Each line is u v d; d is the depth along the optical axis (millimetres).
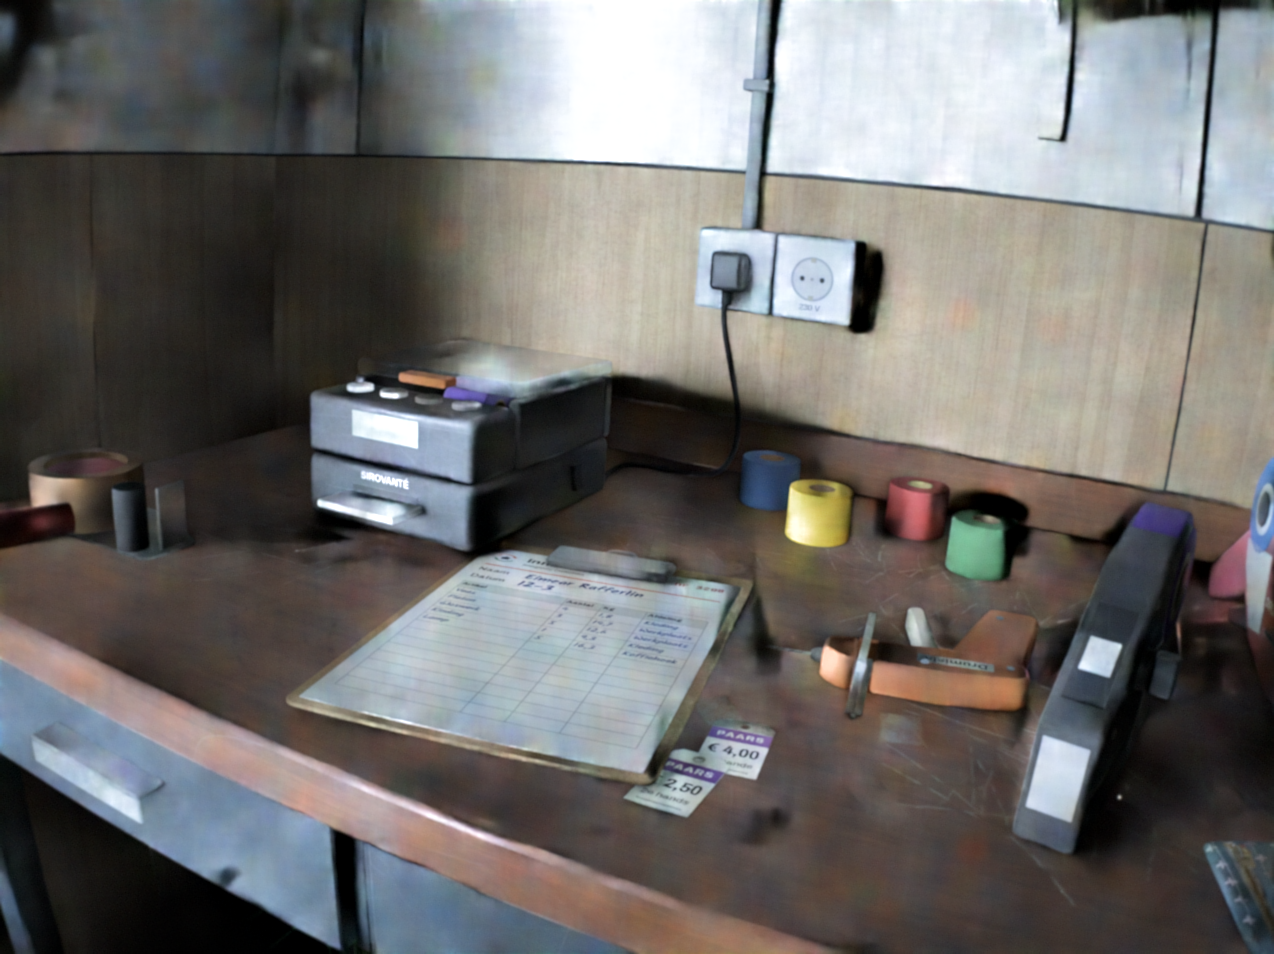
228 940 1059
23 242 1061
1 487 1092
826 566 890
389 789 523
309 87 1337
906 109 1012
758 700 648
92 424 1198
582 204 1196
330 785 538
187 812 657
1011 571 902
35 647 653
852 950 424
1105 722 466
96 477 823
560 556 839
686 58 1102
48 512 786
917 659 662
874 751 592
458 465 836
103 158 1135
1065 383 1002
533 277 1246
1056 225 973
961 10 964
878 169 1039
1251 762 581
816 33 1034
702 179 1126
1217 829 511
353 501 861
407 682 631
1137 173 926
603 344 1224
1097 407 993
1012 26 946
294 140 1367
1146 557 515
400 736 576
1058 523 1015
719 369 1166
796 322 1115
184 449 1342
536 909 491
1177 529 534
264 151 1366
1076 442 1010
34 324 1097
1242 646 756
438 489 851
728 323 1150
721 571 864
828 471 1114
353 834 539
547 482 939
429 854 515
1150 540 530
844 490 951
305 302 1417
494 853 494
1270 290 893
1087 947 423
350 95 1310
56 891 1225
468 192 1261
